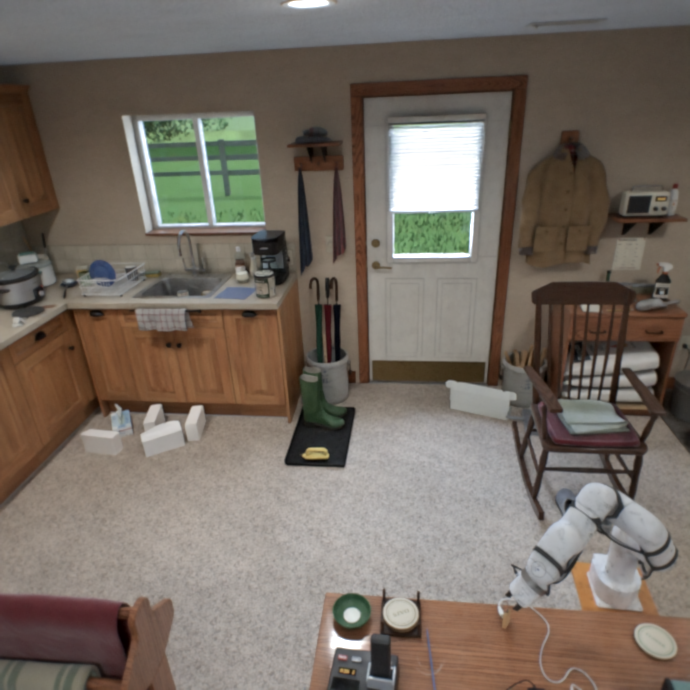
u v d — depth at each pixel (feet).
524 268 11.758
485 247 11.667
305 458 10.640
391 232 11.724
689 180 10.591
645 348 11.148
